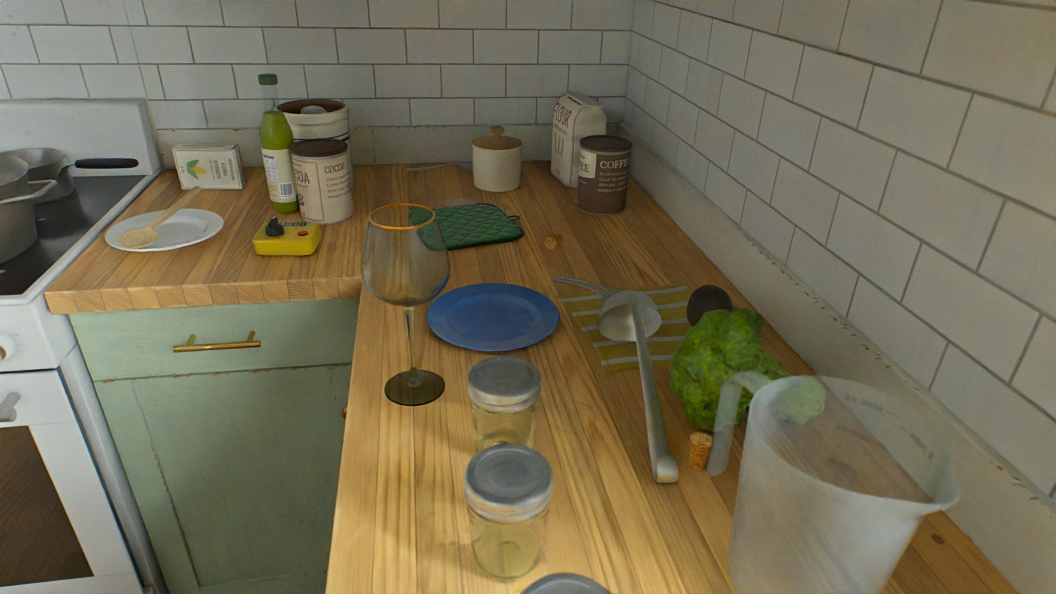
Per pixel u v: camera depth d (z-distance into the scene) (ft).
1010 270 1.940
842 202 2.692
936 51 2.166
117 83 4.702
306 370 3.938
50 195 4.282
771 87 3.173
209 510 4.362
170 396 3.869
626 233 4.187
